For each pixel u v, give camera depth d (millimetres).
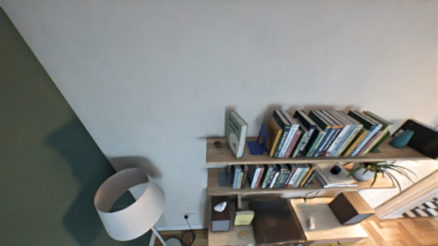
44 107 635
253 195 1473
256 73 702
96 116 800
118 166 1073
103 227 976
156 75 681
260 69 691
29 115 583
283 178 960
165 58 638
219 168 1145
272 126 772
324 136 731
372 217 2142
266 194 1475
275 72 704
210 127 893
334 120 731
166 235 1870
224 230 1248
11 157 530
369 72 731
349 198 1276
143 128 869
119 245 1144
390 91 807
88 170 860
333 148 796
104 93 721
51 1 505
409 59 702
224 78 709
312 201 1511
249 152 839
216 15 555
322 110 861
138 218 795
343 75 733
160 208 935
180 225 1858
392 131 1007
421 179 1677
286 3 545
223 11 549
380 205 2096
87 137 854
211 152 828
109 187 898
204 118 849
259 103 807
